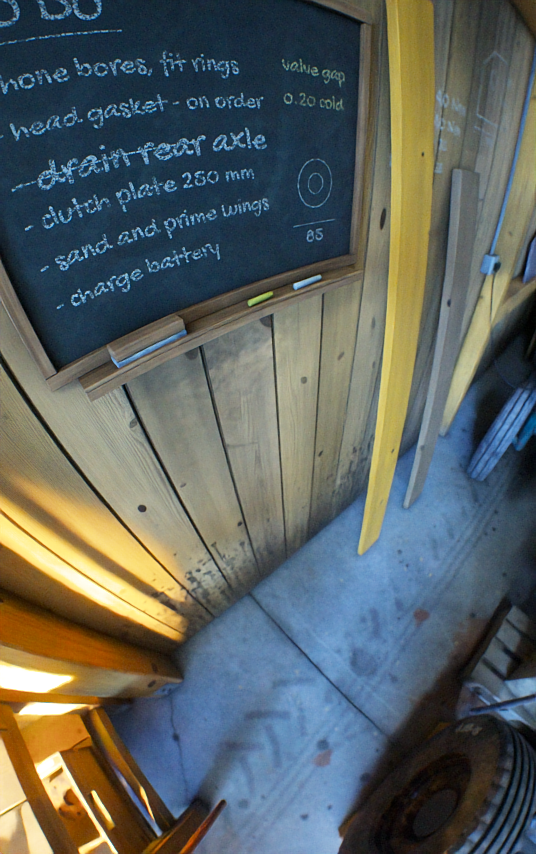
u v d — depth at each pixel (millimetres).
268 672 1211
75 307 345
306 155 413
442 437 2049
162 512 705
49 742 721
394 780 820
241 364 619
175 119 273
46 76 160
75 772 582
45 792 392
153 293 410
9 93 150
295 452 975
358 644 1276
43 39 133
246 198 406
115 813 558
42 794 381
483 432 2071
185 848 416
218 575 1111
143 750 967
